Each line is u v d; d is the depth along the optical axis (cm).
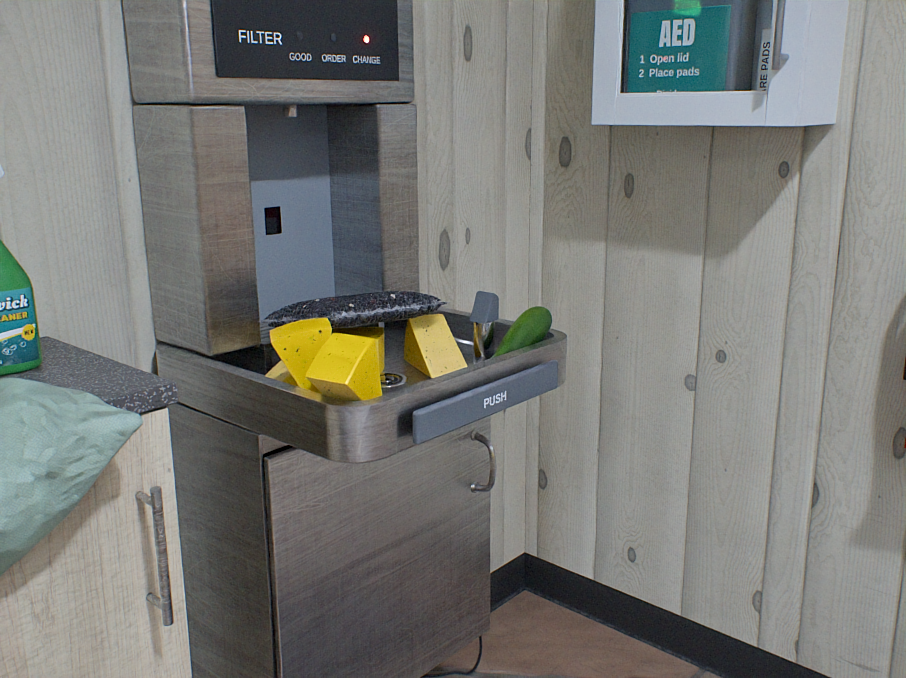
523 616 211.3
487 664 193.5
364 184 145.7
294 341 111.2
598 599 207.9
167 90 117.9
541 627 206.8
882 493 159.6
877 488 160.0
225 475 123.8
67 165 119.9
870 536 162.6
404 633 143.6
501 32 181.9
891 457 157.3
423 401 111.1
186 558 136.2
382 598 138.1
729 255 169.8
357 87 136.0
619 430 194.8
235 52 118.7
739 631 184.8
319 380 103.9
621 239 184.9
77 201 121.7
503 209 192.1
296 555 122.9
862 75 148.2
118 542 99.1
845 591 167.9
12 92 113.2
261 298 144.5
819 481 166.9
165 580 99.4
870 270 153.4
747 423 174.2
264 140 139.9
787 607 176.4
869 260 153.2
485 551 157.0
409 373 132.8
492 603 213.5
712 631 188.8
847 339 158.2
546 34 187.7
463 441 146.9
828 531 167.7
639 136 177.5
